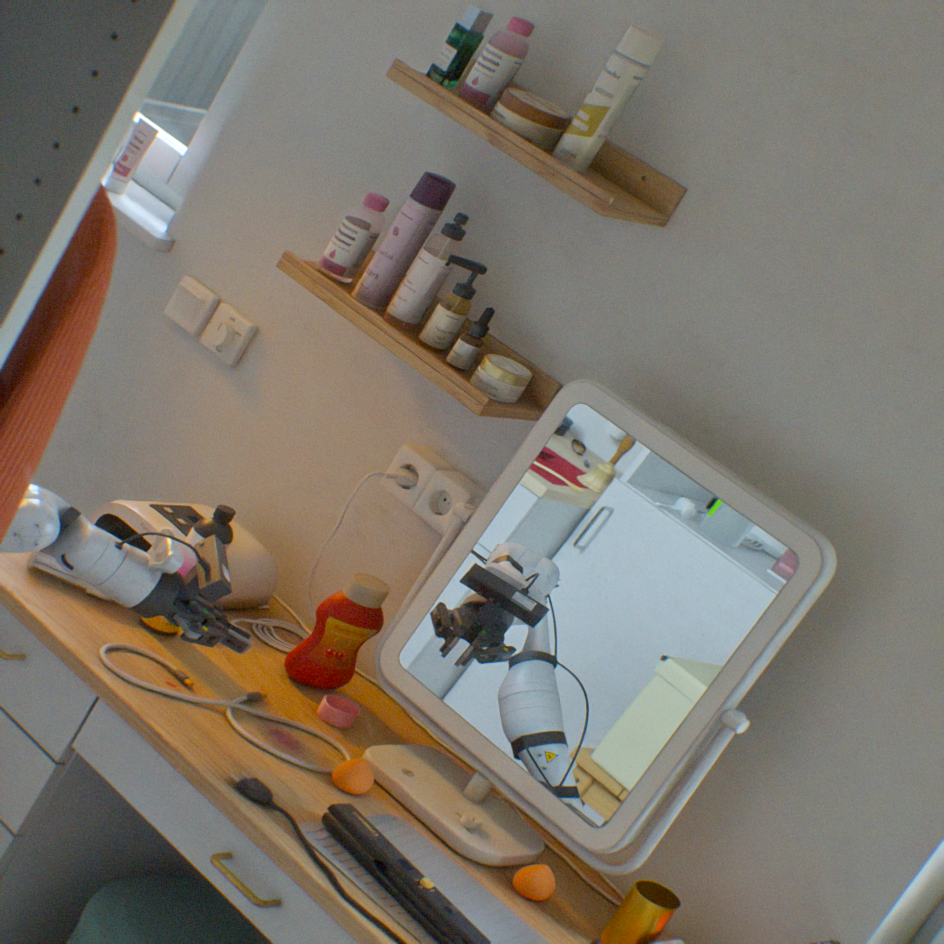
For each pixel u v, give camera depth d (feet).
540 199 11.519
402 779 10.922
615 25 11.320
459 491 11.525
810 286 10.623
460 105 11.292
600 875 11.029
